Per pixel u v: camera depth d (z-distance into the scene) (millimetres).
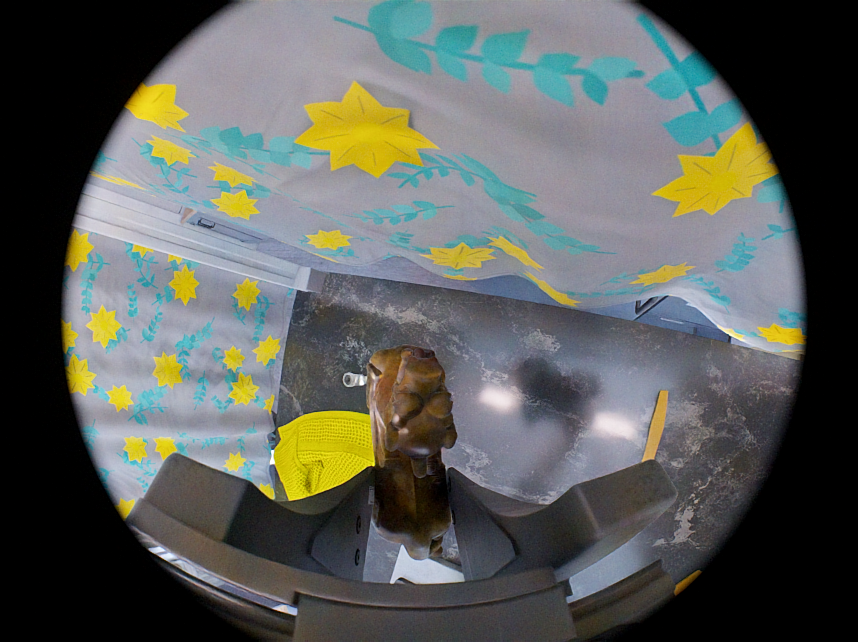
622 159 57
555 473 249
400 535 103
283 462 439
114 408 186
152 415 252
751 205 51
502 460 280
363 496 95
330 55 54
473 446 298
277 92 68
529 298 783
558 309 280
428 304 354
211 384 364
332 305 436
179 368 311
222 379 388
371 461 346
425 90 62
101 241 155
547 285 241
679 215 75
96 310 159
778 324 88
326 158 116
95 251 148
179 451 293
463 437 306
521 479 265
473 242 227
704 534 125
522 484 263
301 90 71
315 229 291
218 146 91
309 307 465
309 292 472
